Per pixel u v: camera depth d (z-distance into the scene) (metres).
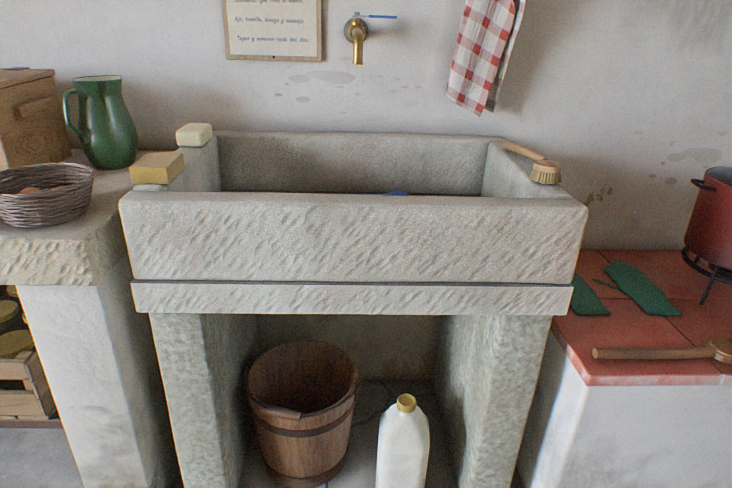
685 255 1.225
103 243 0.830
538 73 1.216
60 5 1.108
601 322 1.095
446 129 1.272
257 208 0.788
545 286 0.876
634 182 1.358
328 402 1.409
